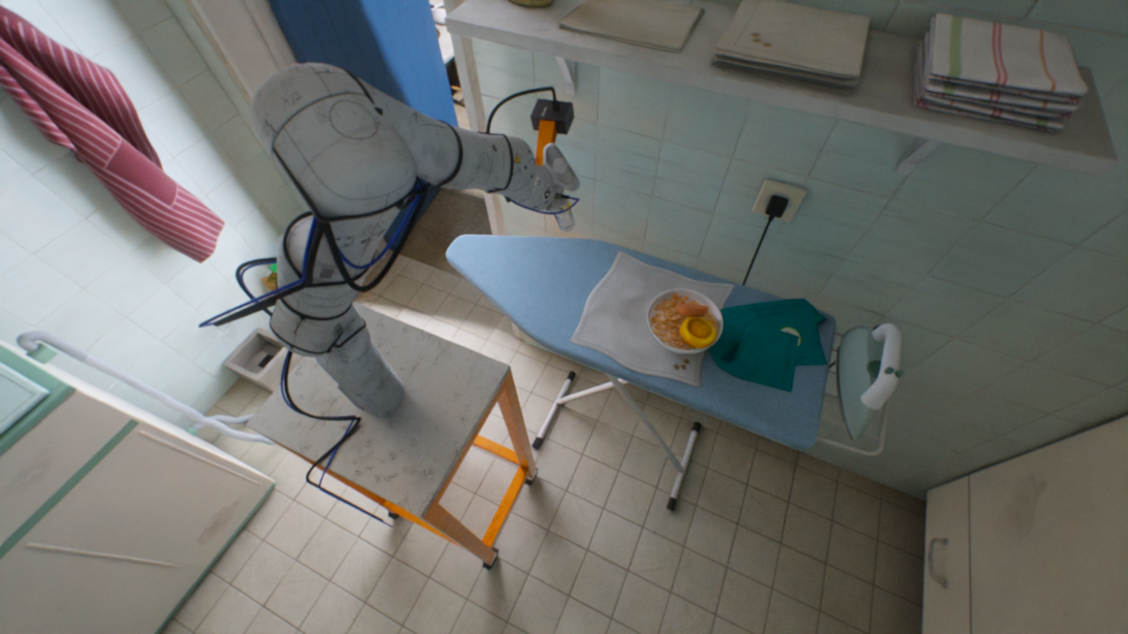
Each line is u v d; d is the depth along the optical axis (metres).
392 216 0.400
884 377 0.854
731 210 1.036
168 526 1.334
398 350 1.001
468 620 1.470
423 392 0.944
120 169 1.266
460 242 1.208
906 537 1.583
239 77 1.441
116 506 1.175
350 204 0.336
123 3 1.226
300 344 0.651
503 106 1.082
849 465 1.678
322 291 0.490
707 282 1.117
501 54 0.978
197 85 1.448
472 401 0.931
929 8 0.638
